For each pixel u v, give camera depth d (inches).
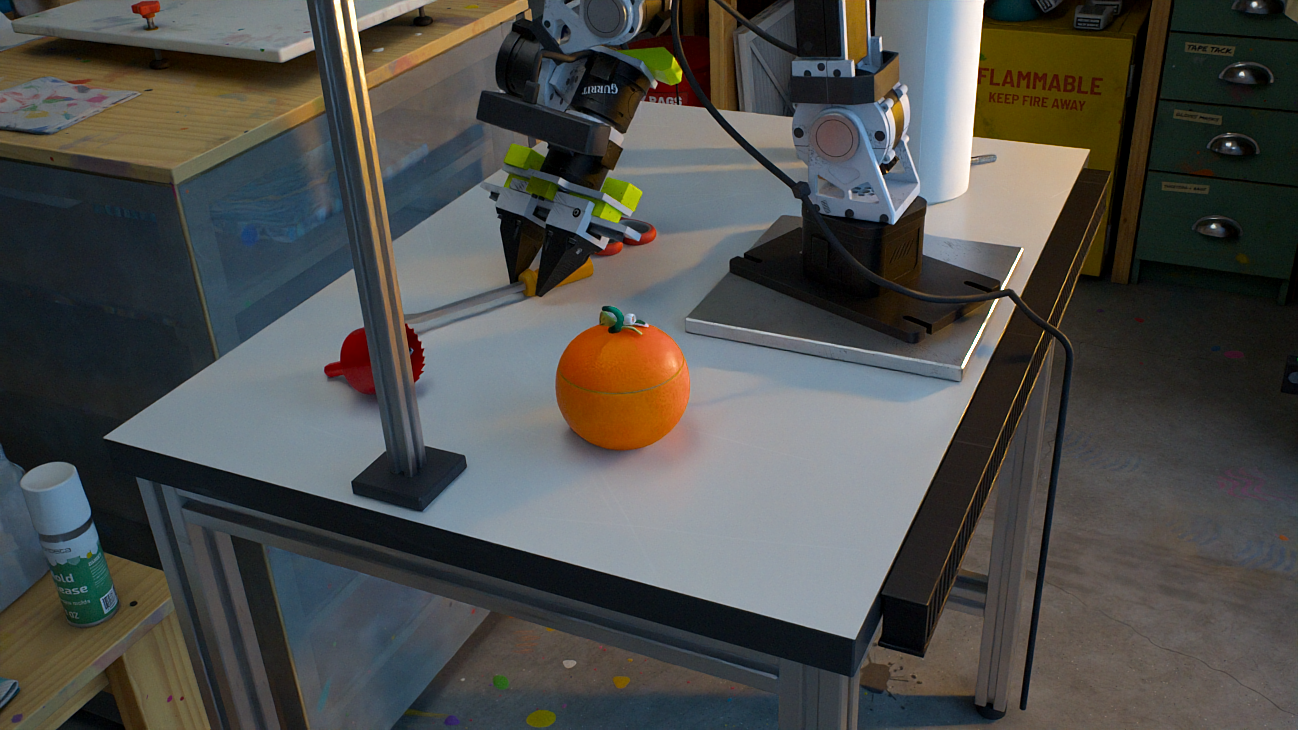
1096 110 109.79
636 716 73.35
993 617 68.48
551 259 44.96
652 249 49.57
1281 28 101.37
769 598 31.59
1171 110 107.84
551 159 45.32
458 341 43.80
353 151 31.23
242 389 41.61
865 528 33.84
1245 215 109.29
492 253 49.90
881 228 41.93
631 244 49.85
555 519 34.78
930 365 40.14
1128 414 98.36
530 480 36.44
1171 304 113.41
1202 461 92.58
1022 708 49.55
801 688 32.31
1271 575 81.49
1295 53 101.78
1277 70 102.92
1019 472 64.01
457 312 45.68
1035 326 43.18
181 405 40.90
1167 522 86.64
